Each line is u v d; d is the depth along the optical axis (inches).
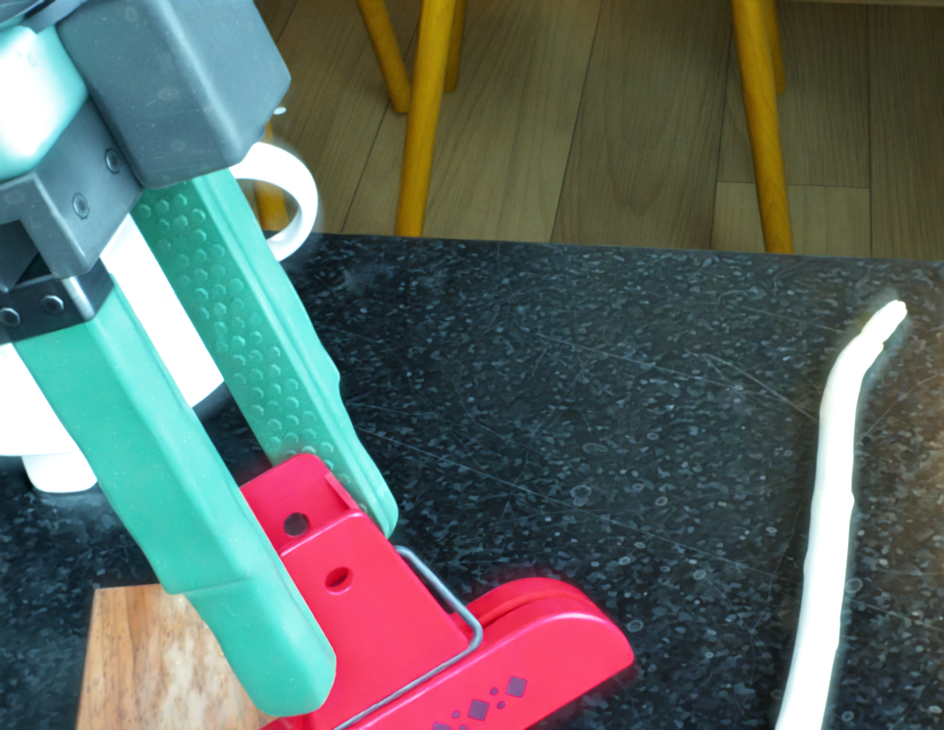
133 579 23.09
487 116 90.89
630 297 27.13
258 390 16.95
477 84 93.27
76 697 21.62
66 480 24.28
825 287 27.13
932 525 23.25
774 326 26.47
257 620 15.71
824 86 91.88
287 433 17.17
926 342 26.05
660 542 23.23
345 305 27.25
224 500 15.27
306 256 28.24
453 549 23.28
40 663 22.06
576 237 82.76
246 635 15.83
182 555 15.34
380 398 25.60
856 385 24.89
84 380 14.54
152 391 14.72
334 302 27.32
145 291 23.47
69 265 13.63
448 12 75.06
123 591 22.72
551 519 23.62
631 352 26.15
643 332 26.48
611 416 25.11
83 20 13.67
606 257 27.91
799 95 91.30
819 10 97.83
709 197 84.77
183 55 13.68
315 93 93.24
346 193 86.19
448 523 23.64
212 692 20.93
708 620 22.18
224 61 14.08
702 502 23.75
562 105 91.41
